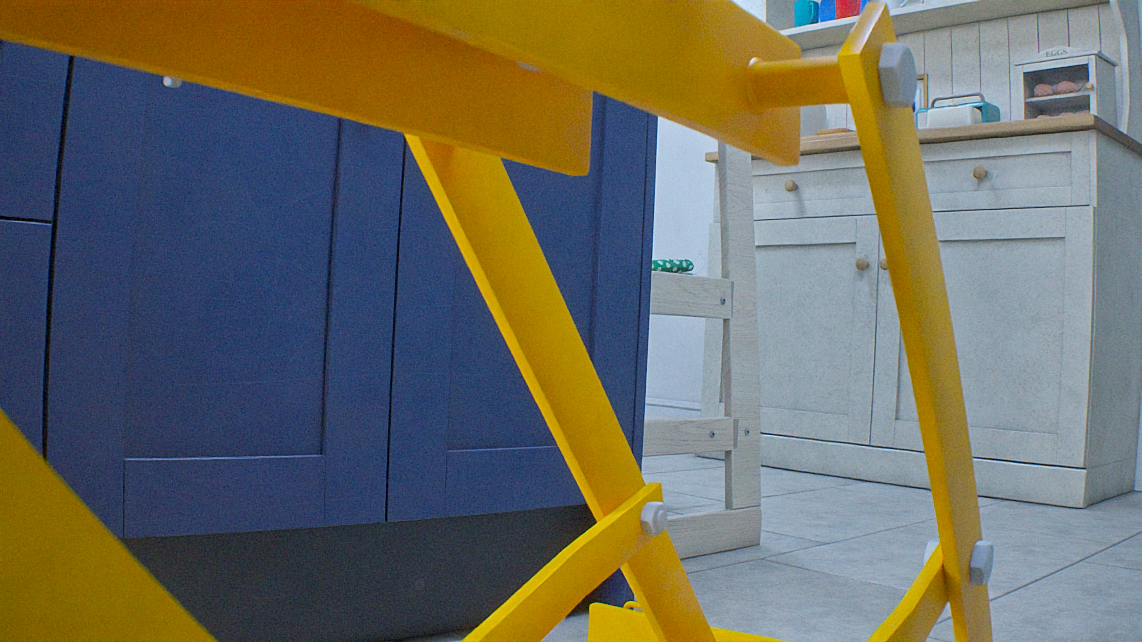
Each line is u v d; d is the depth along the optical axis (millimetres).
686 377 3622
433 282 1046
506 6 249
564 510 1251
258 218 925
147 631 182
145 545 903
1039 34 2653
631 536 578
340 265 974
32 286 778
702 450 1617
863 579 1472
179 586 925
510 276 497
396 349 1017
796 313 2774
